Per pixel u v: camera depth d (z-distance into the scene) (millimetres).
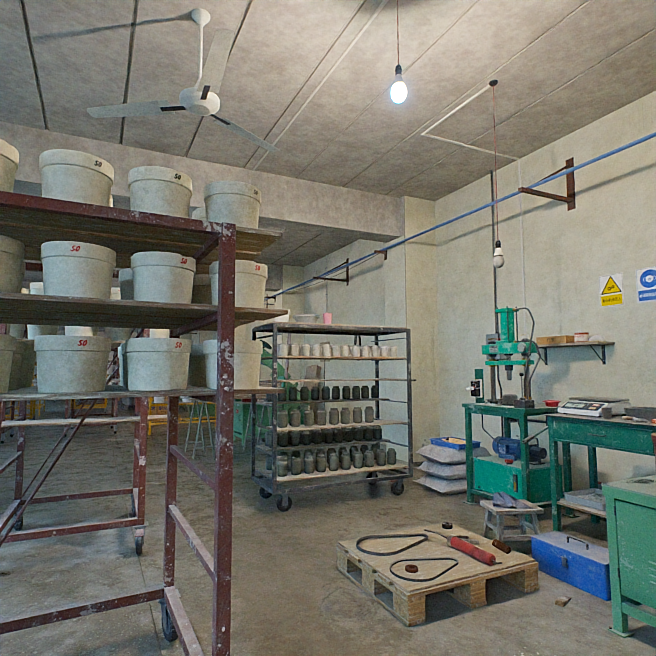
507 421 4071
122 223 1341
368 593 2294
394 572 2186
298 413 3787
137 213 1226
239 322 1708
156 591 1922
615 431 2852
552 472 3229
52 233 1438
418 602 2038
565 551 2427
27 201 1115
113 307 1296
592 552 2385
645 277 3688
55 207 1141
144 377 1300
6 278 1185
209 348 1417
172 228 1282
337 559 2593
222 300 1307
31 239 1504
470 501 3831
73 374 1212
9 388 1380
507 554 2427
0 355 1161
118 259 1773
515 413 3455
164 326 1854
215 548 1269
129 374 1328
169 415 1994
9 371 1203
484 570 2234
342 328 3900
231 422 1294
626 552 1941
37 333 3004
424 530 2684
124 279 1545
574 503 3147
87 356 1232
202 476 1458
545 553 2531
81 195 1254
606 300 3959
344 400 4190
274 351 3625
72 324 1765
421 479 4374
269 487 3632
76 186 1248
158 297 1328
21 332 3222
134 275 1358
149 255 1325
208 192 1460
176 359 1334
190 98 2735
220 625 1242
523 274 4721
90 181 1269
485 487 3749
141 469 2869
